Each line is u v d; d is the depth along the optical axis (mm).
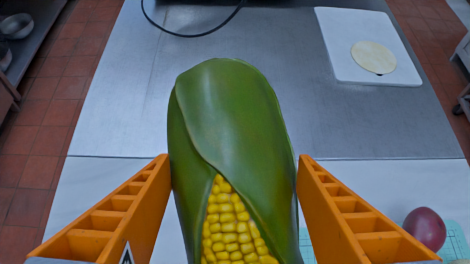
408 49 735
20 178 1440
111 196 92
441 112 616
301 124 588
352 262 67
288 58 694
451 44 2161
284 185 123
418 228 406
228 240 109
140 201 90
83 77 1852
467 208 489
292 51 709
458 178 524
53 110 1698
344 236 73
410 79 654
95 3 2341
